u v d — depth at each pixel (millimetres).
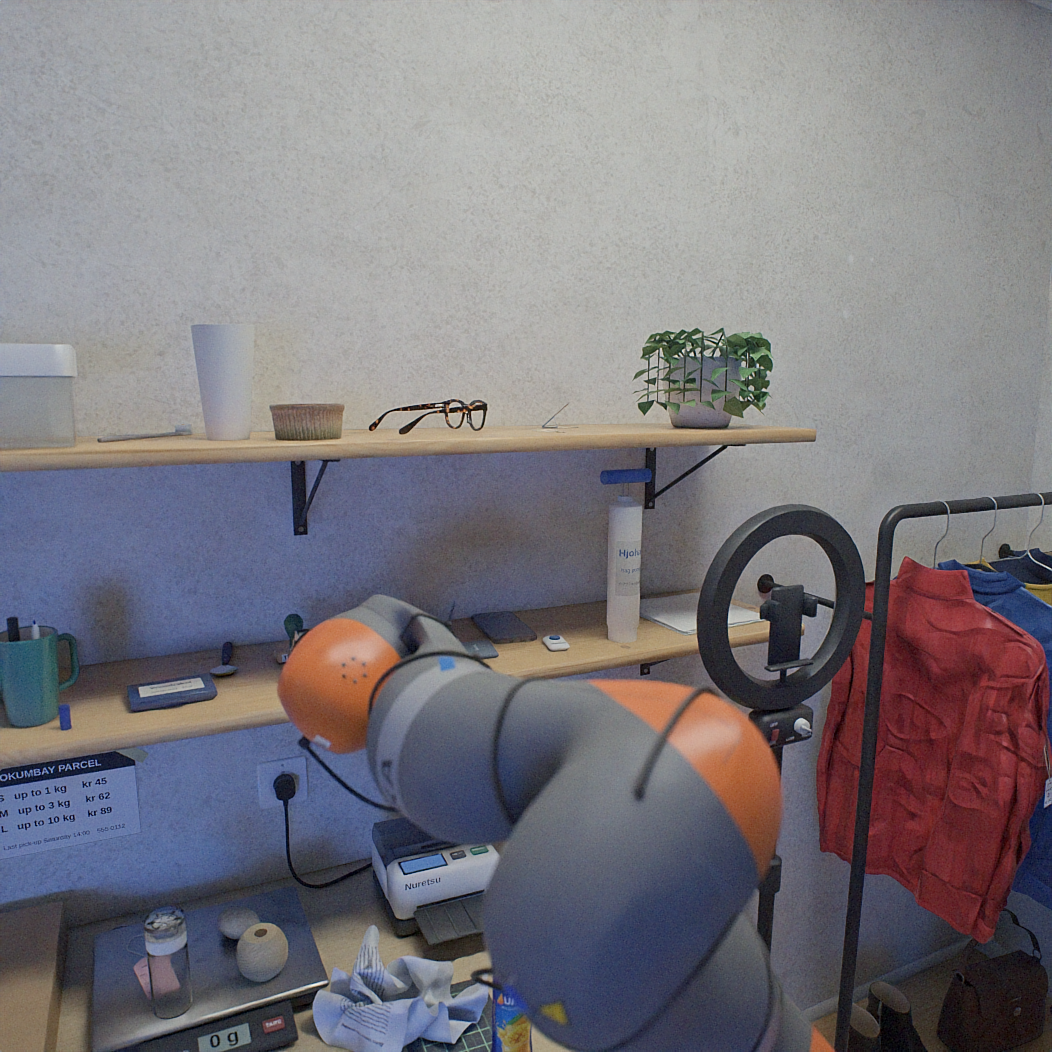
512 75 1368
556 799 478
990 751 1439
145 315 1187
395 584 1416
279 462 1301
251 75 1198
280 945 1103
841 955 2090
